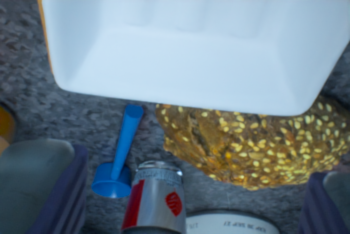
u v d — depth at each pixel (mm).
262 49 262
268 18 248
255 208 499
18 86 351
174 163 431
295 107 259
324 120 324
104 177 427
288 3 238
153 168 422
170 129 347
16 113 381
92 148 418
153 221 395
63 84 255
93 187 440
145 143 406
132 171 449
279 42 256
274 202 484
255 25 248
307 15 229
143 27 258
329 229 84
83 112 374
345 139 336
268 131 318
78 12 228
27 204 78
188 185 465
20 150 91
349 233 81
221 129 319
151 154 421
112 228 569
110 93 259
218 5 243
